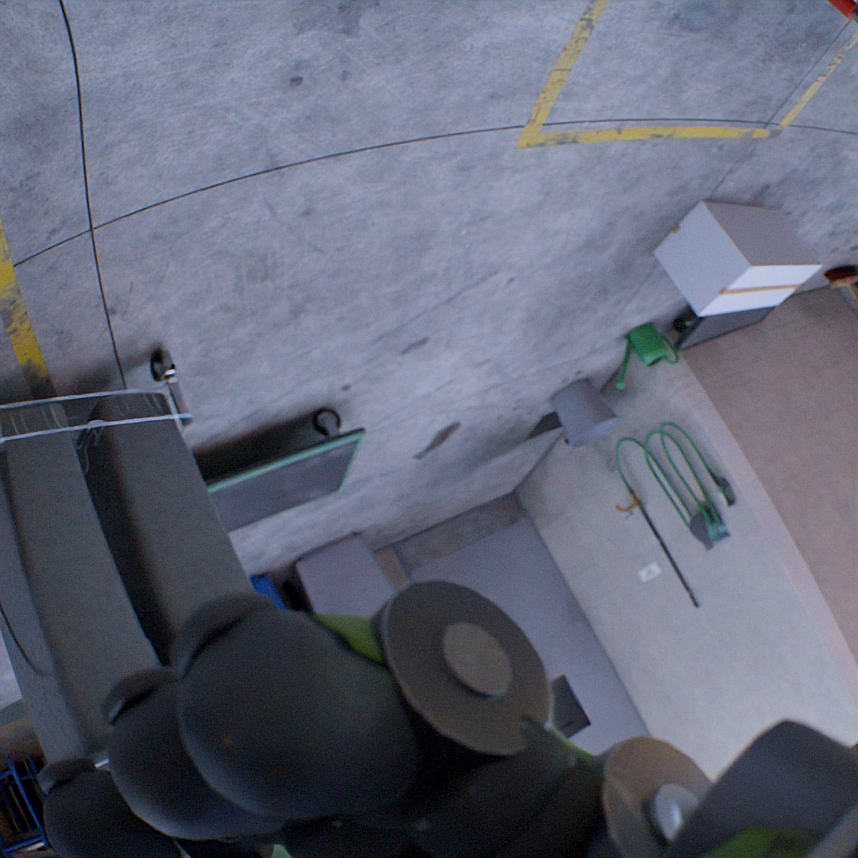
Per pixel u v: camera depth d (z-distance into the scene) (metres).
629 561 4.293
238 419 2.135
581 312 2.722
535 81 1.324
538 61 1.258
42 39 0.641
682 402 3.366
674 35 1.295
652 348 3.166
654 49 1.335
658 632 4.307
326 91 1.094
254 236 1.398
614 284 2.611
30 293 1.110
